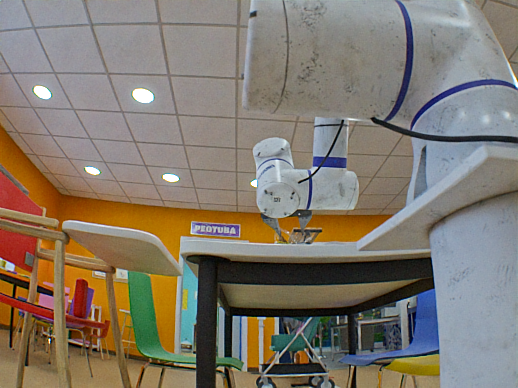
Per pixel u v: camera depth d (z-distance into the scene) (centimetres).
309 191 86.0
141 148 413.0
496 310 24.0
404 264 69.1
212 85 320.0
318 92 38.2
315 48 36.0
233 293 110.2
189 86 320.3
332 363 576.5
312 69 36.7
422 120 39.1
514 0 229.8
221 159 434.9
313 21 36.0
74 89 316.4
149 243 69.0
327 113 41.5
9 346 210.8
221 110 351.8
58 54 274.2
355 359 131.2
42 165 459.5
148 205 571.4
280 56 35.9
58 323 54.4
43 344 313.9
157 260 82.8
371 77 37.5
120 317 461.5
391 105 39.9
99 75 301.8
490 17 247.3
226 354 142.2
